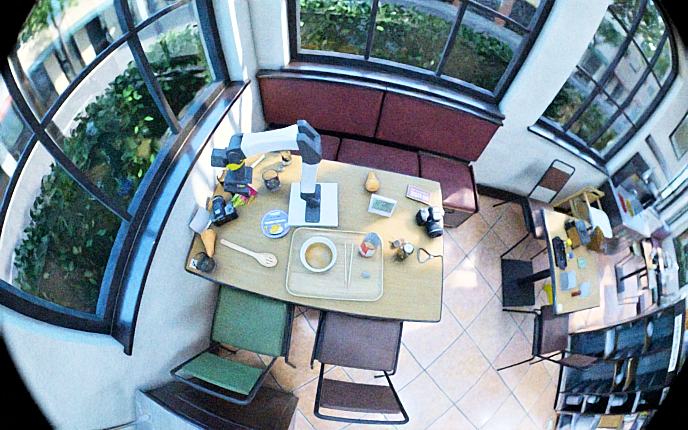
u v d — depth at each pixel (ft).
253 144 2.099
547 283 5.482
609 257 6.124
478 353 4.491
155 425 1.175
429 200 3.703
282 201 3.493
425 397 3.945
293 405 3.135
